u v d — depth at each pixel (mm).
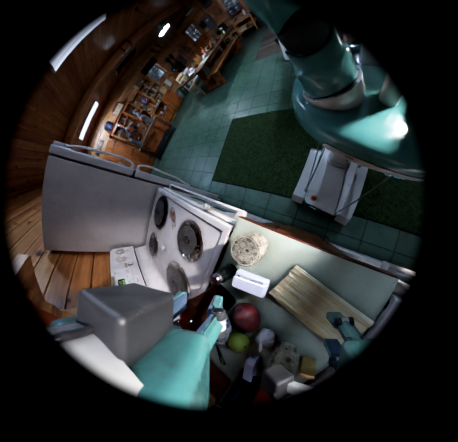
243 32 2258
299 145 974
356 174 515
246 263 224
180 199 597
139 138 3437
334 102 139
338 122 153
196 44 3183
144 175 777
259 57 1560
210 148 1959
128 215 751
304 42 78
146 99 3242
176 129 3508
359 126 121
